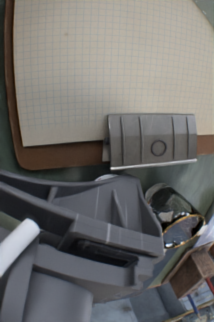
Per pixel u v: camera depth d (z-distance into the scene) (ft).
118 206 0.374
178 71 0.460
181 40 0.415
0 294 0.200
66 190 0.357
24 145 0.473
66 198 0.370
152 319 5.751
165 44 0.415
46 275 0.239
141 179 0.644
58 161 0.527
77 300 0.235
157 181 0.667
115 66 0.424
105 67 0.421
